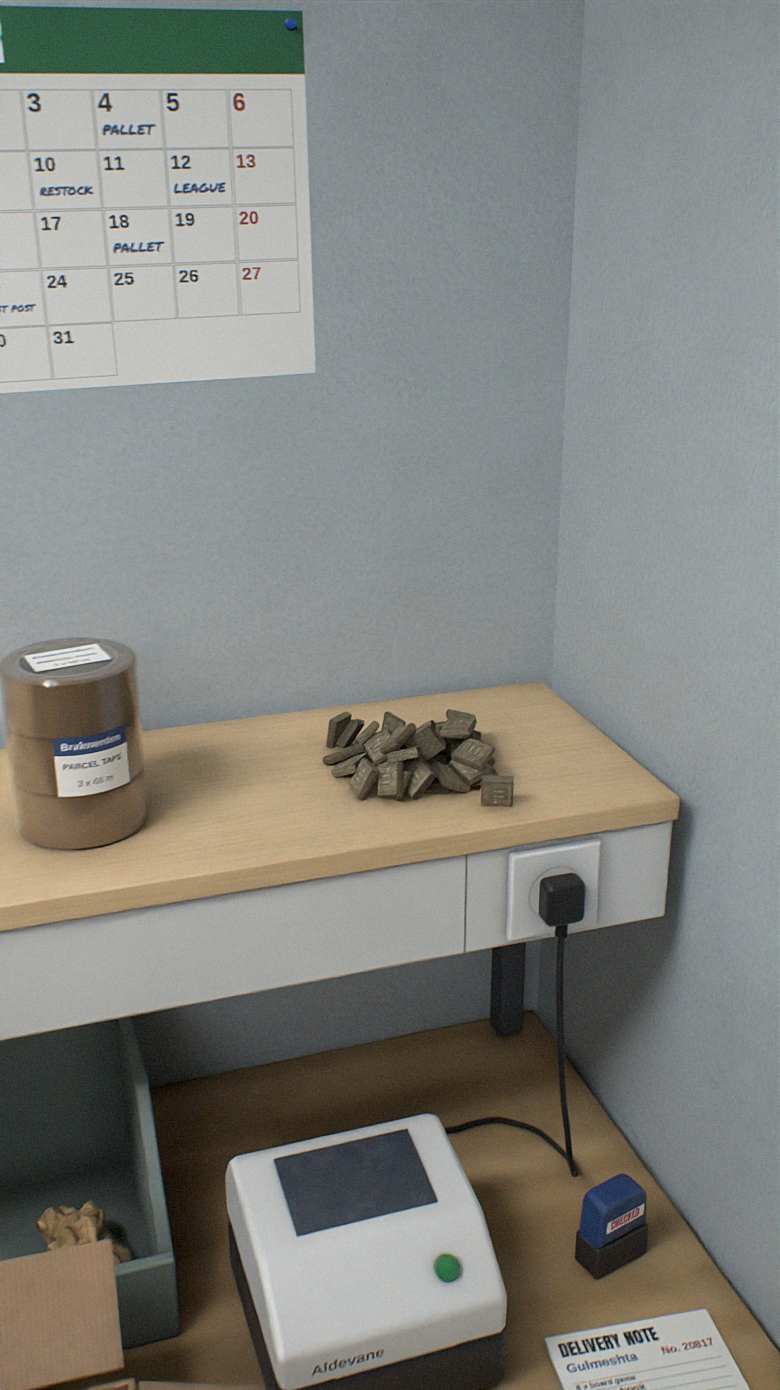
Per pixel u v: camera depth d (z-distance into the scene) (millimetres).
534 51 1199
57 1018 1043
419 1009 1541
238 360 1212
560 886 1114
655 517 1183
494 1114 1404
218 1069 1482
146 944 1044
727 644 1094
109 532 1231
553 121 1226
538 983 1583
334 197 1189
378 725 1228
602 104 1188
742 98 987
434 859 1102
